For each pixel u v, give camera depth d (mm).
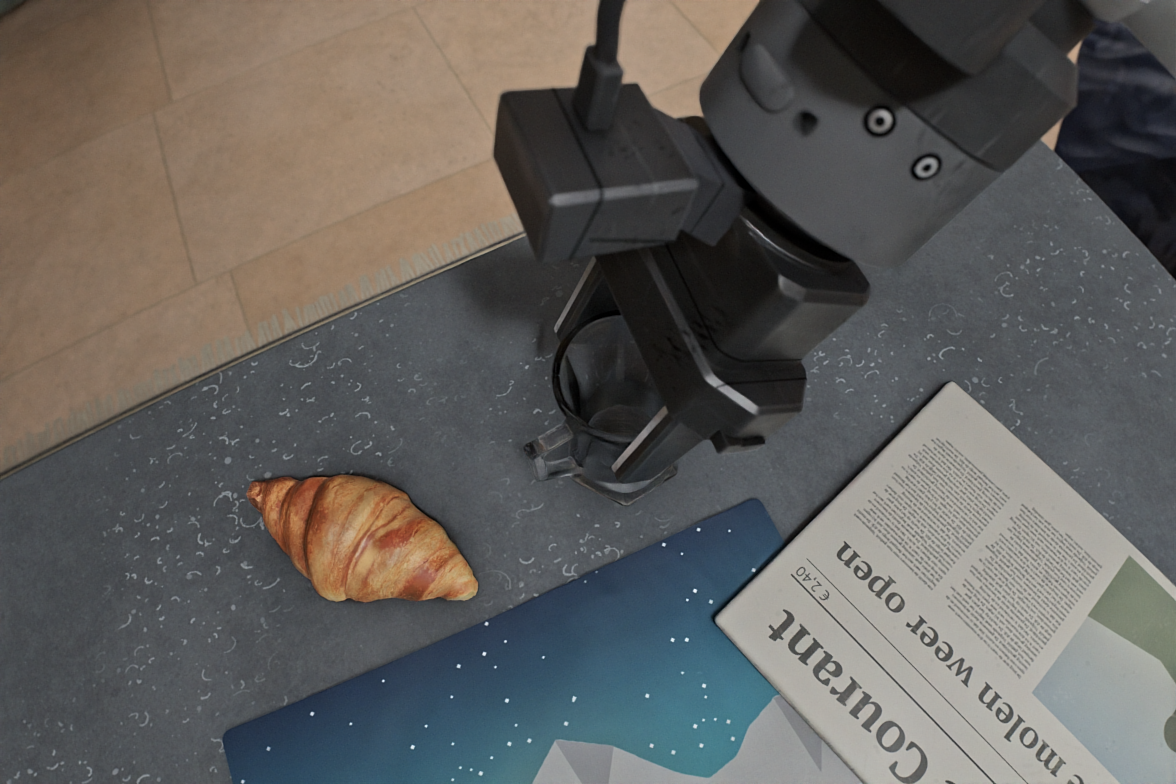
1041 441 392
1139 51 1029
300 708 337
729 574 362
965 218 461
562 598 358
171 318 1357
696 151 191
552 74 1622
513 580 365
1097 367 412
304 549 342
